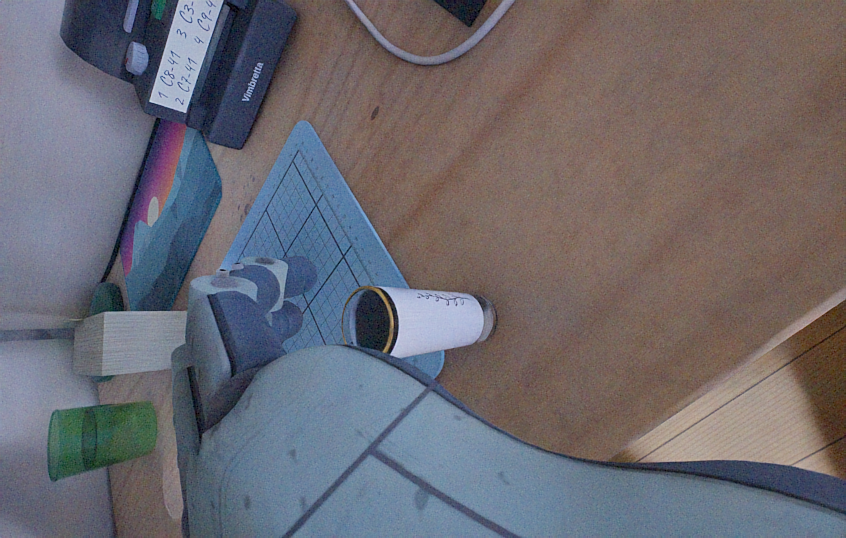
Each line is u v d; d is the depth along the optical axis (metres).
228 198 0.401
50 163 0.541
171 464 0.454
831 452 0.658
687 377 0.146
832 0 0.127
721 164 0.143
